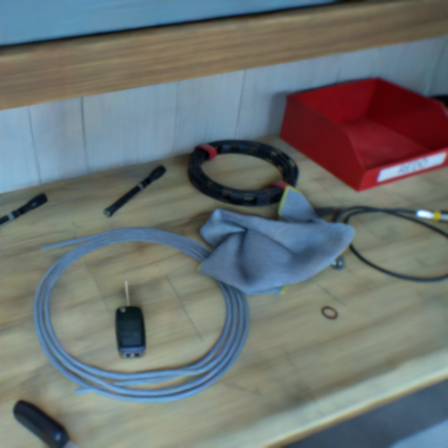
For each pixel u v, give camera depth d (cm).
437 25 20.7
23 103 16.3
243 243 68.8
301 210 75.7
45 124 85.1
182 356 54.5
